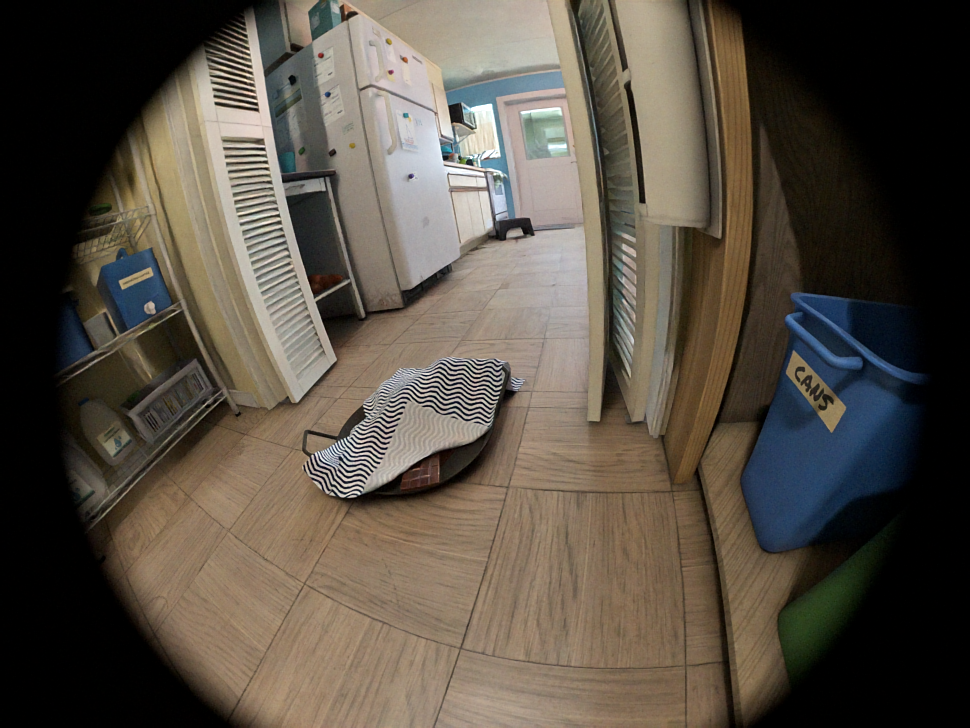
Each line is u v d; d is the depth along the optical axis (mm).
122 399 624
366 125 1054
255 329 812
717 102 179
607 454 572
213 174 494
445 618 345
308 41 873
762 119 213
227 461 694
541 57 2381
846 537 208
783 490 244
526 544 441
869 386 126
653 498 462
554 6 232
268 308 796
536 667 268
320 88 942
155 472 656
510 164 3728
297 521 512
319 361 1039
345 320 1649
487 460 616
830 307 221
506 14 1478
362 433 627
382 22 1323
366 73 891
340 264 1513
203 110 388
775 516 250
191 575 359
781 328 362
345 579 403
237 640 270
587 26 331
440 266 1795
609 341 816
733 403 463
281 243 833
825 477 176
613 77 341
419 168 1458
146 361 734
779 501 248
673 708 176
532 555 422
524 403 757
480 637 316
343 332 1468
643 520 431
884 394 113
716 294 305
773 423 287
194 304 762
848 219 225
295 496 573
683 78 175
